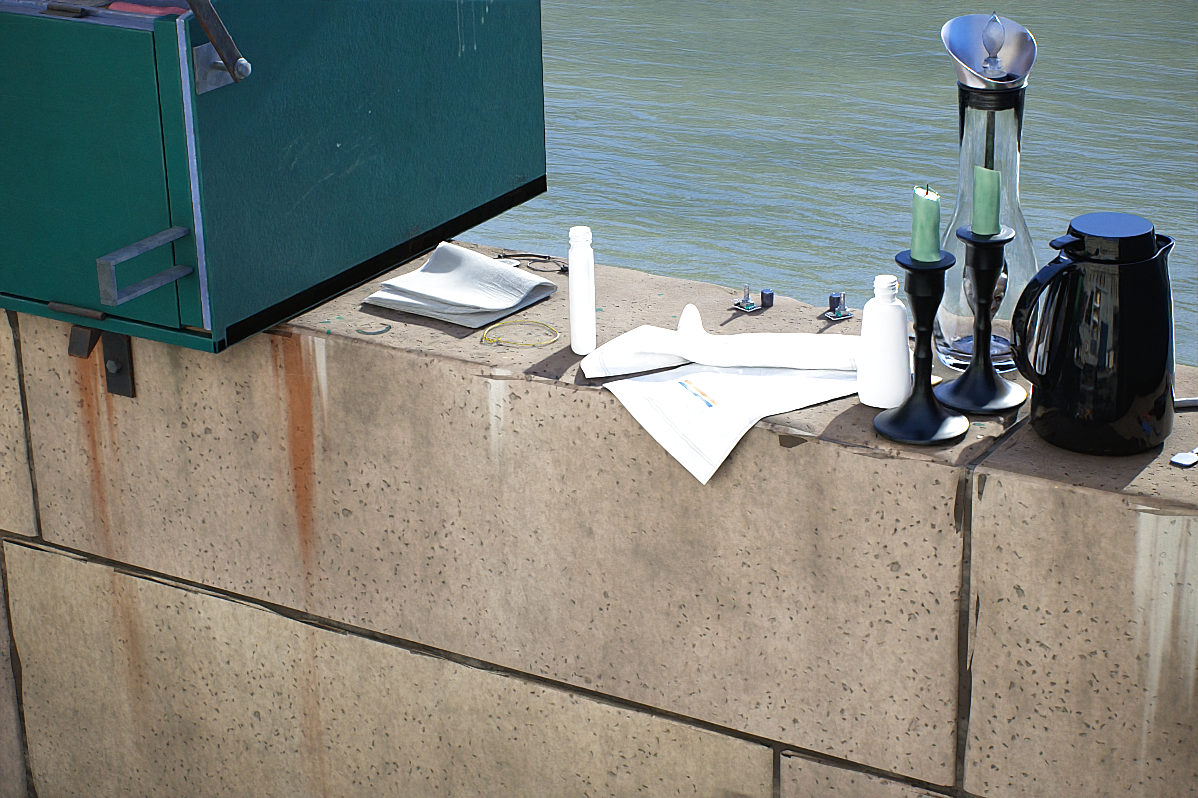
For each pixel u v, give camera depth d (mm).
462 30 2995
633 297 2845
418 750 2899
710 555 2577
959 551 2421
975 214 2449
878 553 2464
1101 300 2332
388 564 2824
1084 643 2374
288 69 2719
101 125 2678
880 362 2491
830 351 2628
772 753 2629
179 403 2915
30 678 3236
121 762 3190
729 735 2648
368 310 2829
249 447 2880
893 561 2458
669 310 2801
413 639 2843
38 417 3056
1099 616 2356
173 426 2934
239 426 2877
